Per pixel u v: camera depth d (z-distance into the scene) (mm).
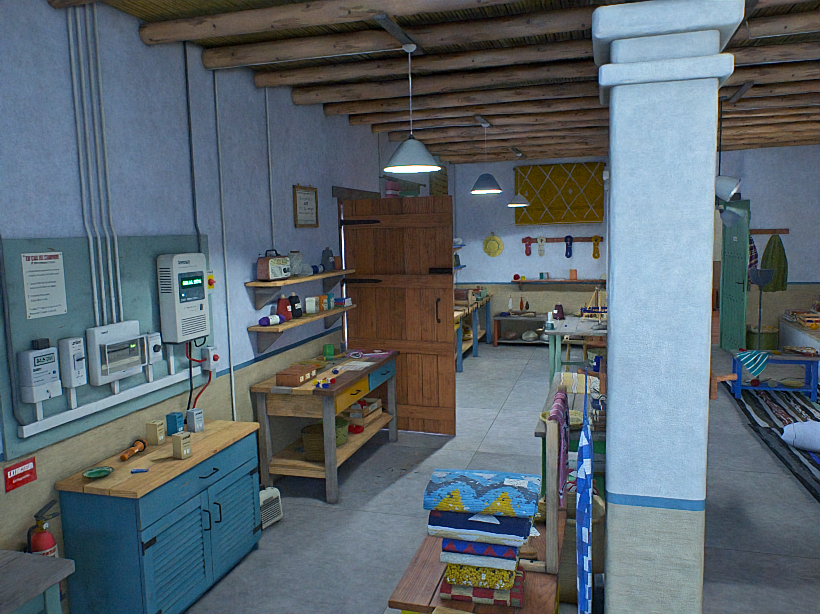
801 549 3627
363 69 4250
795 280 9157
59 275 2865
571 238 9873
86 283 3016
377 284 5825
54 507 2878
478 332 10119
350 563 3594
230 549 3481
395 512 4233
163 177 3563
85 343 3014
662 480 2027
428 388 5778
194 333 3620
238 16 3198
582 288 9992
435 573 2461
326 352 5371
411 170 3660
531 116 6212
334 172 5796
